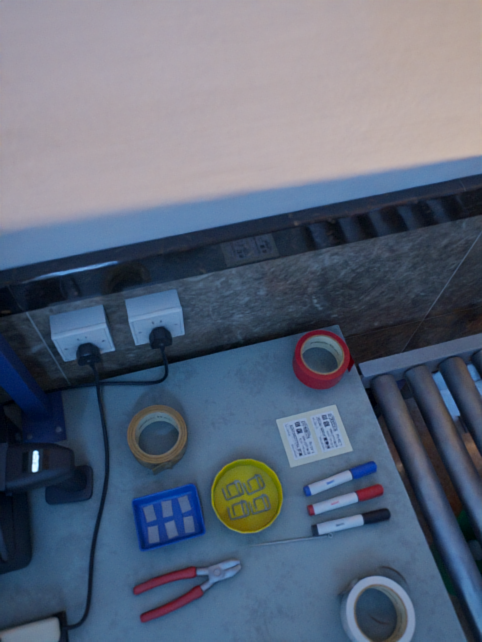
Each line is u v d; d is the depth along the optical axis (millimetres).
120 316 930
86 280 801
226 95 624
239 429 1016
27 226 719
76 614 866
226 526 933
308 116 684
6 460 822
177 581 891
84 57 541
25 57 525
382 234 907
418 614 874
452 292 1207
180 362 1079
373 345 1354
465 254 1068
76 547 913
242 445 1001
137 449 946
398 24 603
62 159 641
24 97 561
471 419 1045
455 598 1558
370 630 862
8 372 827
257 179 758
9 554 791
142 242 803
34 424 1008
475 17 622
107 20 516
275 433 1013
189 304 955
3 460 822
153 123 631
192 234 811
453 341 1120
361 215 844
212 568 889
